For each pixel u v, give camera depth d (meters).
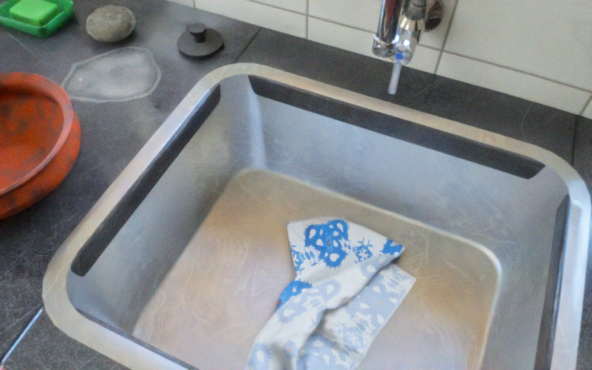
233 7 0.746
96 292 0.553
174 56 0.706
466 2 0.585
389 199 0.746
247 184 0.804
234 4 0.740
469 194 0.669
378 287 0.687
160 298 0.682
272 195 0.791
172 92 0.659
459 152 0.623
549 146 0.598
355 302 0.668
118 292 0.598
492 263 0.714
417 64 0.681
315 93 0.658
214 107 0.683
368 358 0.631
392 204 0.752
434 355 0.633
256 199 0.786
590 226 0.526
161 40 0.729
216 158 0.737
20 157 0.581
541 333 0.477
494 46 0.612
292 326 0.626
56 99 0.550
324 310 0.632
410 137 0.639
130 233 0.585
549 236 0.570
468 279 0.699
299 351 0.635
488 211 0.677
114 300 0.594
